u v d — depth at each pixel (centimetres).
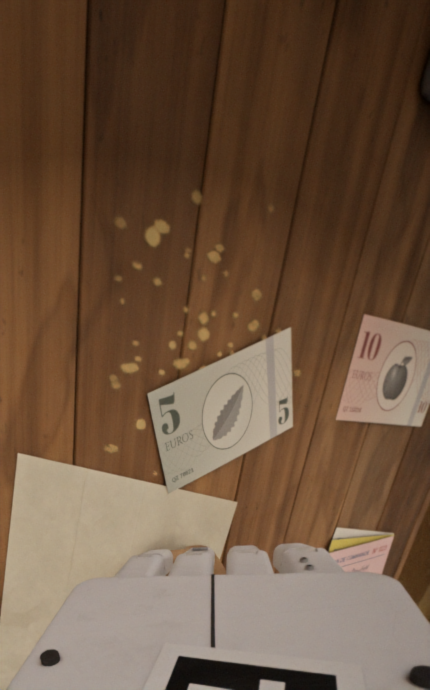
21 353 19.9
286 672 6.9
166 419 24.7
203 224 21.2
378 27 21.0
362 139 23.1
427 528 189.6
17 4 15.1
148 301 21.5
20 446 21.6
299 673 6.8
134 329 21.8
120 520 26.3
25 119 16.4
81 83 16.8
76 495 24.2
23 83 16.0
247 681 6.8
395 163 24.7
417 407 35.1
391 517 40.5
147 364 22.9
